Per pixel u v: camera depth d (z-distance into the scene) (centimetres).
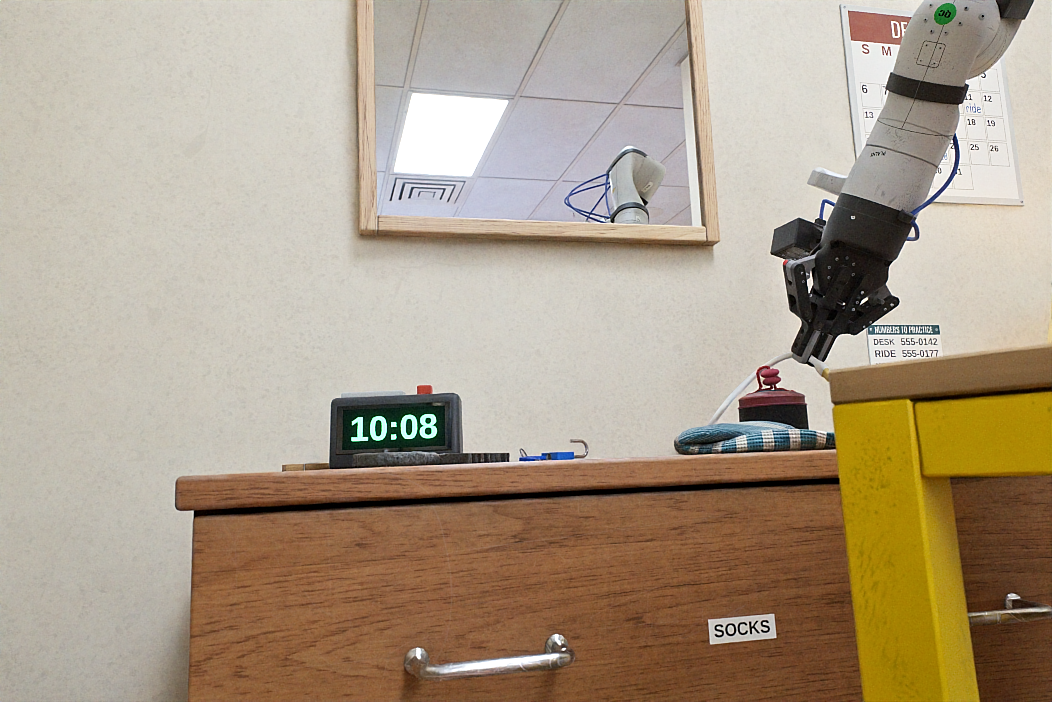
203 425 94.3
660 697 56.3
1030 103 133.3
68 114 96.2
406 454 64.2
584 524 56.9
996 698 62.7
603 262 110.1
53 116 95.7
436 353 102.4
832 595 60.7
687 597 57.9
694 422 109.6
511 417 103.5
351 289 101.0
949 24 71.3
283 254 99.7
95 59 98.0
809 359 82.6
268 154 101.2
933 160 75.4
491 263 106.1
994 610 59.6
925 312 121.8
